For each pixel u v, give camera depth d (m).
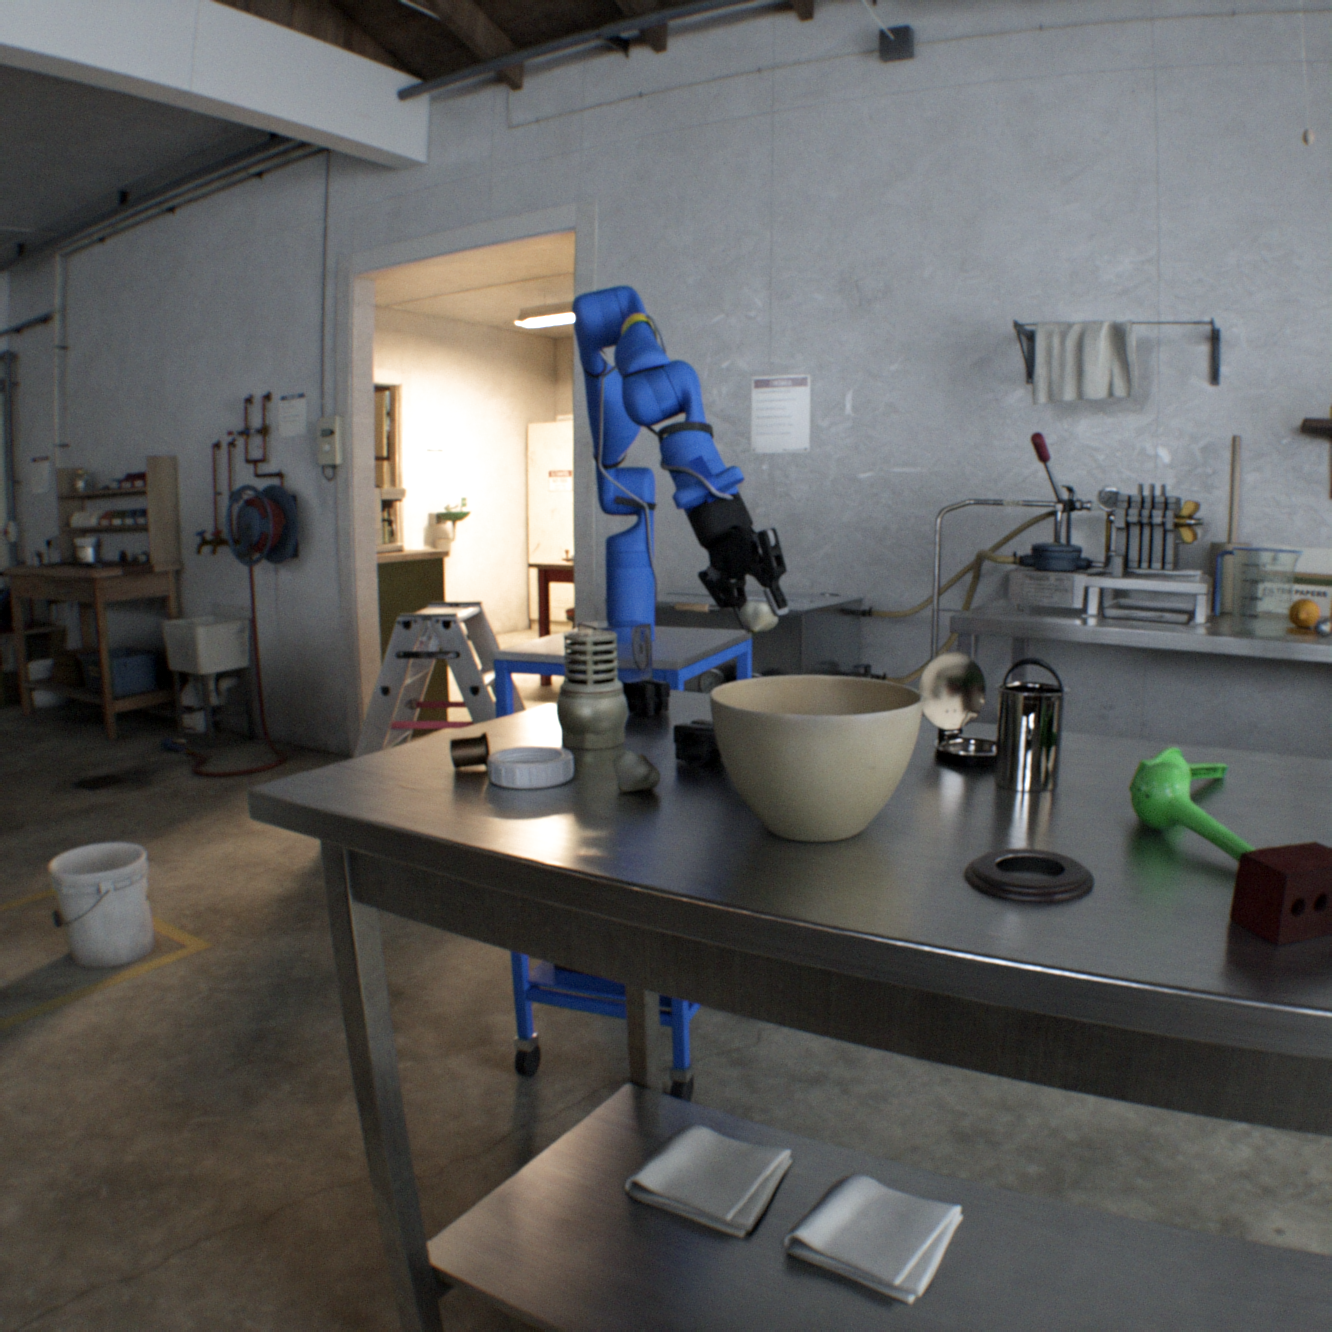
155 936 2.451
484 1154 1.679
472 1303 1.310
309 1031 2.054
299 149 3.929
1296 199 2.420
